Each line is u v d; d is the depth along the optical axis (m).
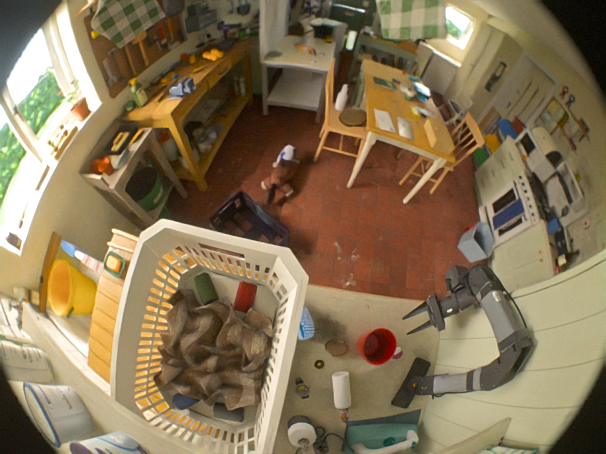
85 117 0.648
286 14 1.651
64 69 0.338
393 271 1.645
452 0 1.375
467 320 0.507
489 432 0.154
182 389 0.422
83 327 0.651
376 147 2.173
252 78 2.038
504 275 1.406
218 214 1.510
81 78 0.497
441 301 0.482
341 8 2.411
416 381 0.498
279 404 0.321
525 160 1.233
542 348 0.186
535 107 1.248
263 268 0.522
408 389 0.510
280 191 1.832
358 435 0.413
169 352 0.462
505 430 0.141
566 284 0.173
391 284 1.601
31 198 0.430
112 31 0.149
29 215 0.397
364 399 0.521
